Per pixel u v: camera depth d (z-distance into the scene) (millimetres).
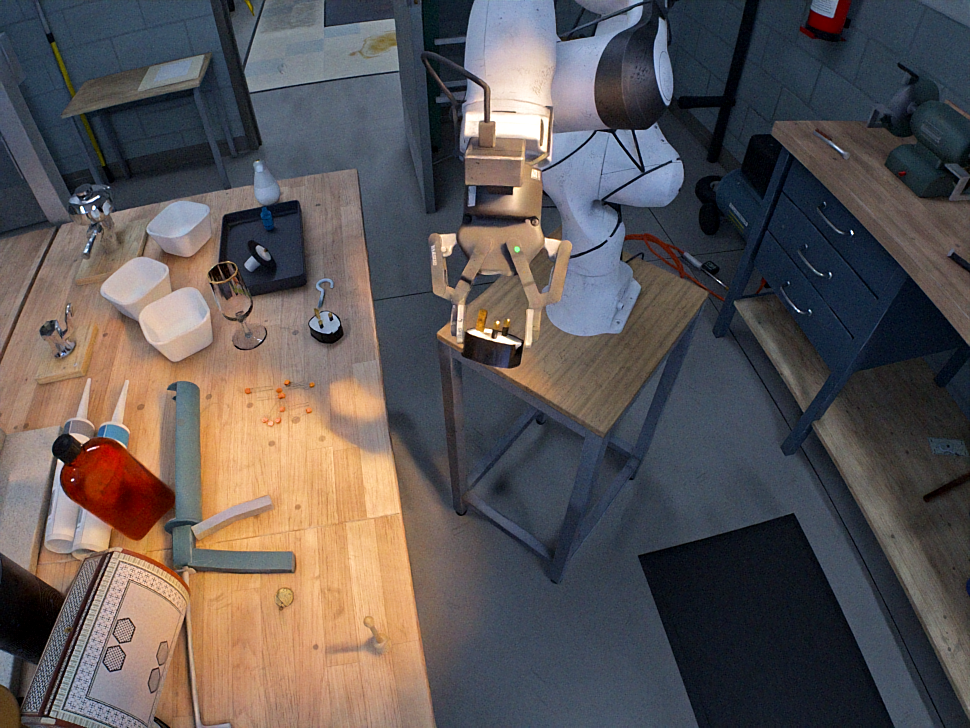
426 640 1506
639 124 544
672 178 859
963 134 1161
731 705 1353
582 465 1099
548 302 552
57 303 1075
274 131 3330
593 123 566
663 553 1646
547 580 1611
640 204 904
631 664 1451
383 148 3142
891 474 1557
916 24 1593
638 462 1698
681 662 1441
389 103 3516
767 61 2443
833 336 1533
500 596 1583
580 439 1915
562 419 1047
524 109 496
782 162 1608
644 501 1764
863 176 1352
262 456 844
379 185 2898
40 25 2338
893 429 1660
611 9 648
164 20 2520
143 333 923
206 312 950
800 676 1385
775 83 2431
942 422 1669
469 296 2359
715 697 1370
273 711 616
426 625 1532
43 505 767
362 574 729
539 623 1532
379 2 4964
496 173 400
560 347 1114
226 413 895
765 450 1868
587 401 1031
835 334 1523
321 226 1203
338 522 777
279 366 956
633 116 531
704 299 1197
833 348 1541
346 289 1075
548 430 1940
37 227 2812
